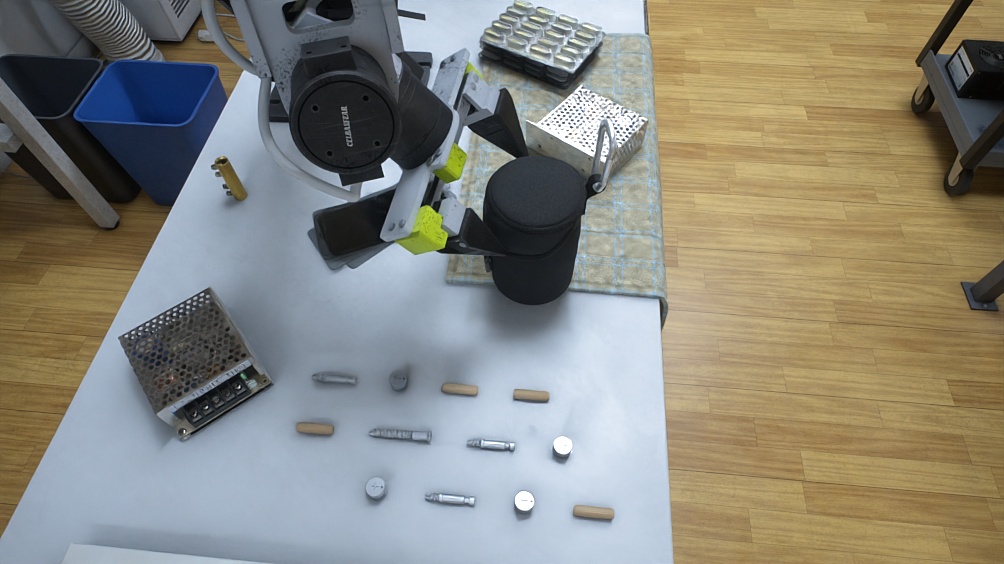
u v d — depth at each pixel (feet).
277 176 2.091
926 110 5.832
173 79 4.988
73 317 4.795
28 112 4.304
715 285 4.887
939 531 3.839
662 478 1.507
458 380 1.660
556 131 2.003
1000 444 4.142
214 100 4.815
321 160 1.031
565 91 2.296
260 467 1.535
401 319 1.770
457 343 1.724
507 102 1.496
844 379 4.421
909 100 6.080
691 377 4.445
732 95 6.154
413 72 1.324
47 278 5.006
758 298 4.813
